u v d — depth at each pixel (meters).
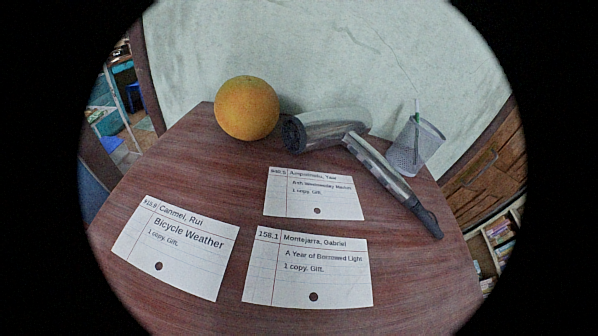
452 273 0.152
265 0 0.178
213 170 0.192
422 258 0.165
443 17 0.157
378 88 0.283
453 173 0.431
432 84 0.256
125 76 1.468
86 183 0.556
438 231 0.185
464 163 0.394
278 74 0.277
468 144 0.350
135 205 0.129
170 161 0.183
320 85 0.290
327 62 0.256
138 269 0.092
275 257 0.139
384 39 0.213
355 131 0.258
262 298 0.111
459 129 0.321
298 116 0.212
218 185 0.179
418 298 0.127
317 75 0.276
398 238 0.181
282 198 0.187
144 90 0.270
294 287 0.123
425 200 0.245
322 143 0.230
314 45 0.235
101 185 0.686
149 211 0.131
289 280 0.127
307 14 0.196
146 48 0.208
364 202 0.212
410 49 0.217
